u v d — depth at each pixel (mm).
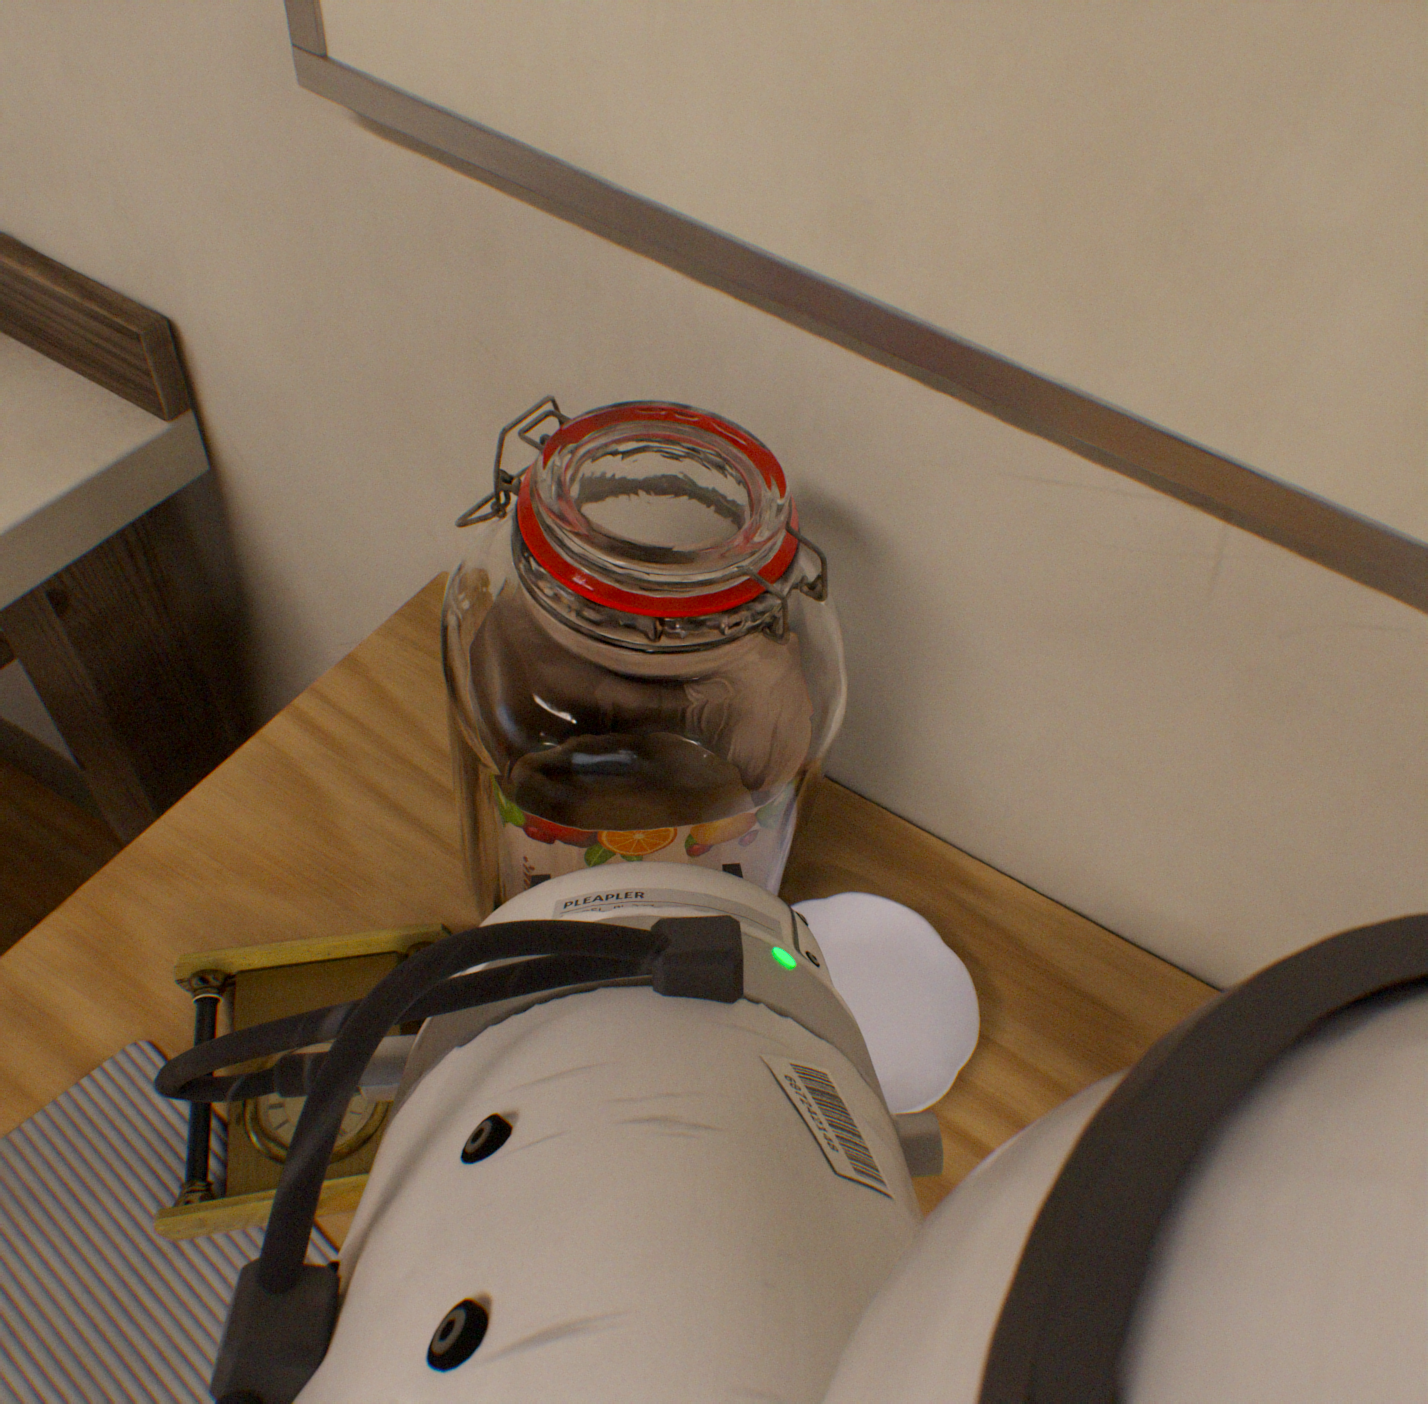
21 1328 393
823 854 558
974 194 337
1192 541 398
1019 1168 61
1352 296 305
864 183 351
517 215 450
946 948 517
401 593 685
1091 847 529
